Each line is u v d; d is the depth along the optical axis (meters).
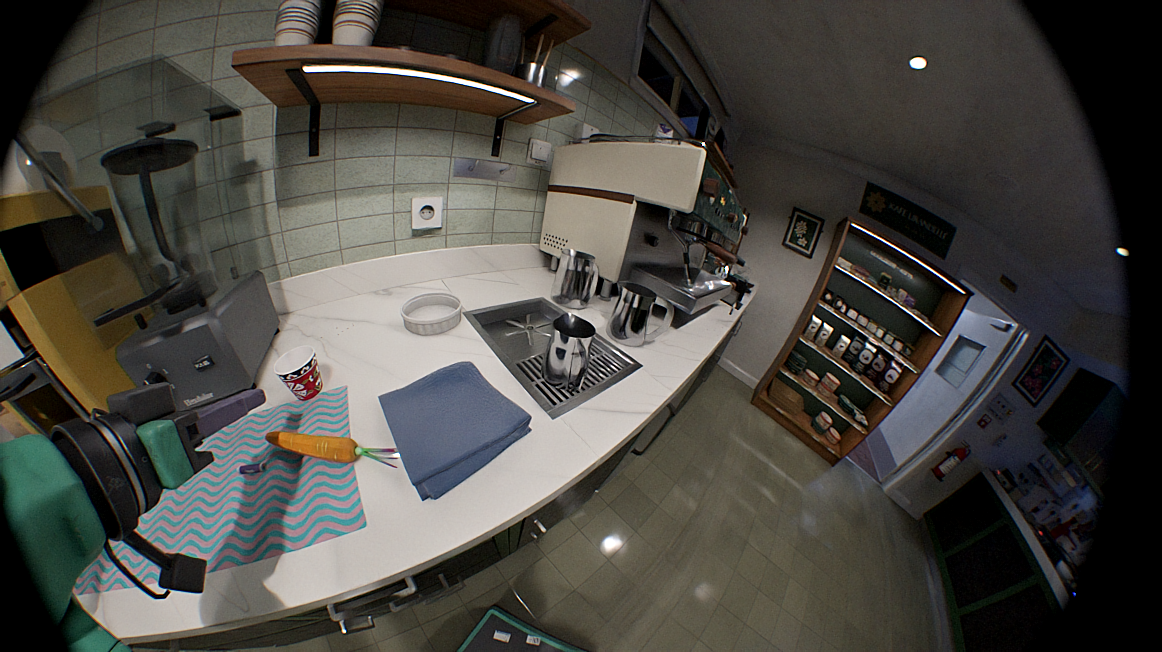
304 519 0.107
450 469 0.198
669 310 0.443
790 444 1.308
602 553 0.754
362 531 0.127
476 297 0.567
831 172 0.843
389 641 0.277
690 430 1.437
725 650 0.289
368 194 0.393
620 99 0.622
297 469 0.141
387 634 0.297
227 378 0.136
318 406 0.216
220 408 0.067
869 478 0.825
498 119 0.471
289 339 0.296
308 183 0.278
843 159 0.692
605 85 0.555
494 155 0.534
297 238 0.318
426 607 0.439
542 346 0.491
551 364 0.352
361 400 0.251
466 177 0.529
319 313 0.391
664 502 0.982
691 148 0.330
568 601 0.563
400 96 0.274
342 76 0.146
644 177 0.434
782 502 0.883
